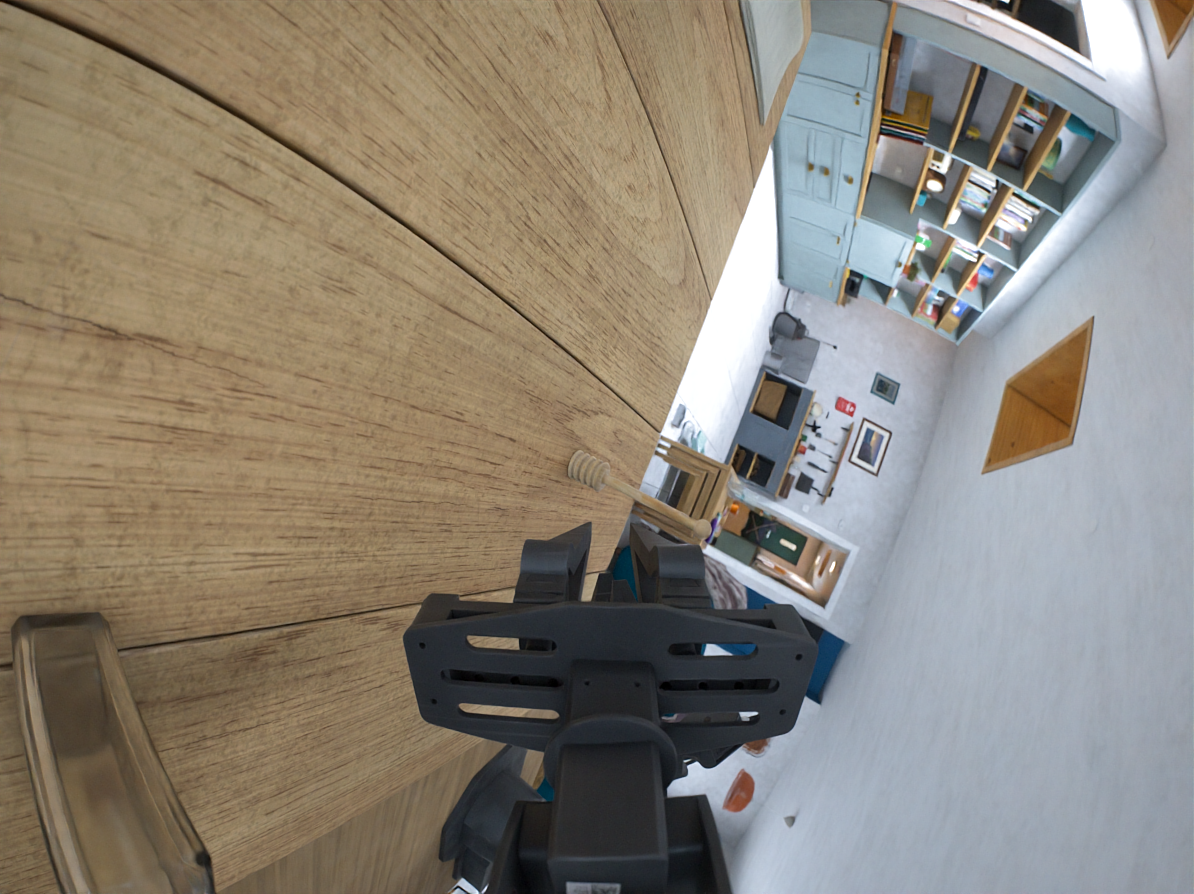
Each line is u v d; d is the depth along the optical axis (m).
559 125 0.172
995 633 2.191
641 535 0.232
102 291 0.063
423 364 0.177
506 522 0.289
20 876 0.058
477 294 0.185
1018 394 2.941
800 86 1.958
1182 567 0.789
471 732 0.172
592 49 0.159
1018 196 1.804
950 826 1.793
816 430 5.659
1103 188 1.290
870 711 3.867
